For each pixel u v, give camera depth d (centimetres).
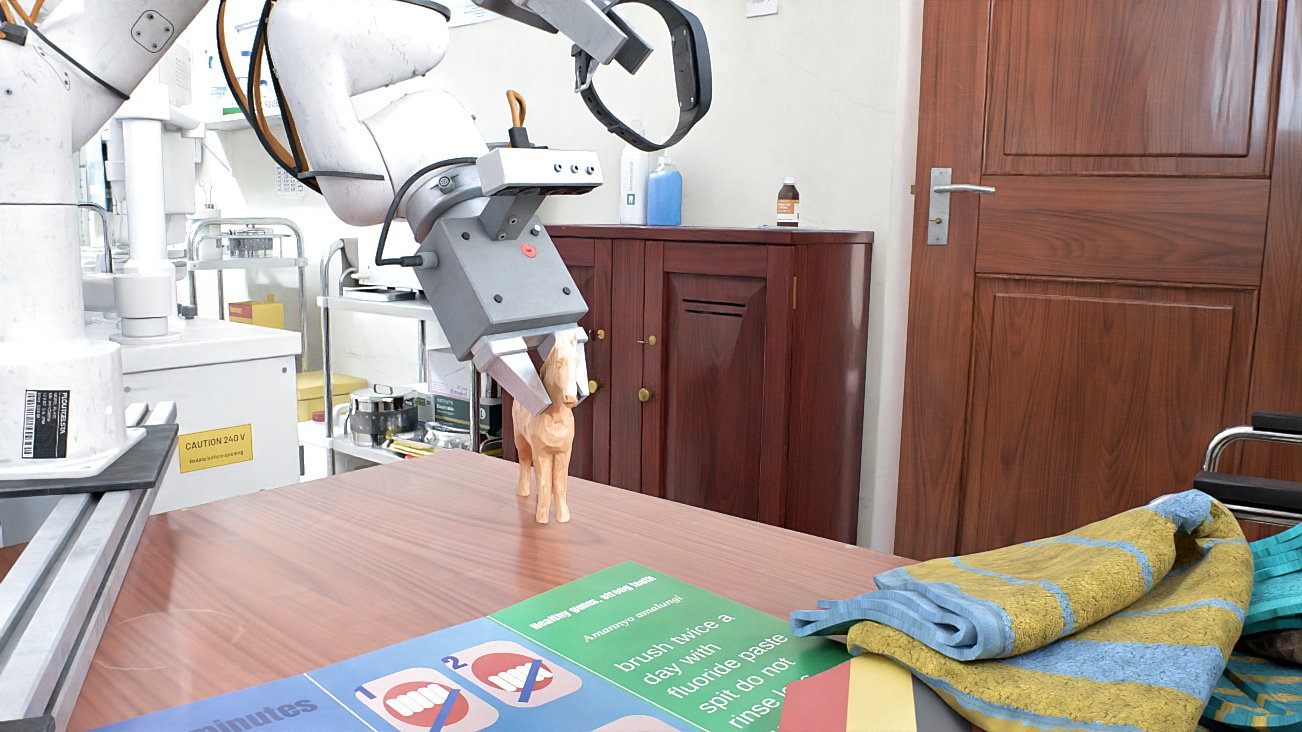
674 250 201.2
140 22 72.0
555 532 66.8
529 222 71.3
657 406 208.7
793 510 196.0
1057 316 196.0
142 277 115.3
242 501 72.2
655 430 209.8
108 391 64.6
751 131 228.0
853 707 38.6
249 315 334.5
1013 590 41.9
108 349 65.2
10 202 59.6
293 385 131.0
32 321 61.3
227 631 49.6
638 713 42.3
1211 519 43.2
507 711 42.2
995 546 207.7
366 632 50.1
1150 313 188.3
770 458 192.0
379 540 64.3
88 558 48.2
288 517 68.7
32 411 60.1
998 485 205.7
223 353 121.7
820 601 50.8
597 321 216.8
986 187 192.8
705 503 204.0
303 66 65.0
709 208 238.0
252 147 368.2
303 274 340.4
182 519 67.6
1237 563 40.9
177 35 74.5
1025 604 40.3
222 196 386.7
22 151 59.5
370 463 302.9
